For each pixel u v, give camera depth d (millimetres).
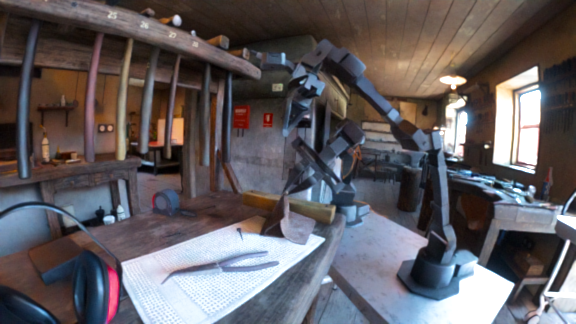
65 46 221
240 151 2475
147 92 371
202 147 533
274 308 243
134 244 337
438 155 420
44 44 178
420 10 1420
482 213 1288
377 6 1559
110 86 1548
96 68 246
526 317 585
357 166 5659
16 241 729
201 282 273
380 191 4307
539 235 913
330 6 1708
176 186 3669
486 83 2012
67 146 1231
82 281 151
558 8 476
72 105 1131
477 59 1934
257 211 598
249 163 2449
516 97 1650
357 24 1990
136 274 253
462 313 323
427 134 394
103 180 1197
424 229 2291
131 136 5148
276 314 232
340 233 527
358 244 724
